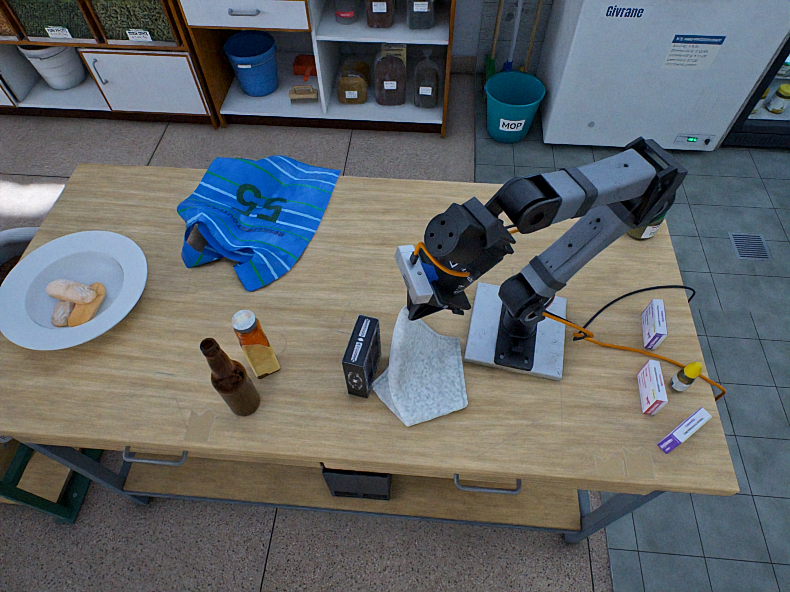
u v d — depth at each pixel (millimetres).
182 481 1554
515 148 2652
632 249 1188
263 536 1651
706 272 2202
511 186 709
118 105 2671
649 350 1043
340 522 1671
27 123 2819
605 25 2096
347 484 1398
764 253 2253
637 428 954
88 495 1728
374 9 2270
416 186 1309
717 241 2295
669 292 1120
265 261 1124
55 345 993
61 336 1009
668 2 2004
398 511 1500
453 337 1059
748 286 2159
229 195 1269
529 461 923
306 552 1624
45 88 2814
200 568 1602
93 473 1402
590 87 2328
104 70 2505
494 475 933
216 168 1269
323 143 2698
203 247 1206
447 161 2610
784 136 2539
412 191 1299
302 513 1688
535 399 988
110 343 1067
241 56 2742
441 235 688
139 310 1111
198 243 1213
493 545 1628
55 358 1049
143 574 1595
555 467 916
